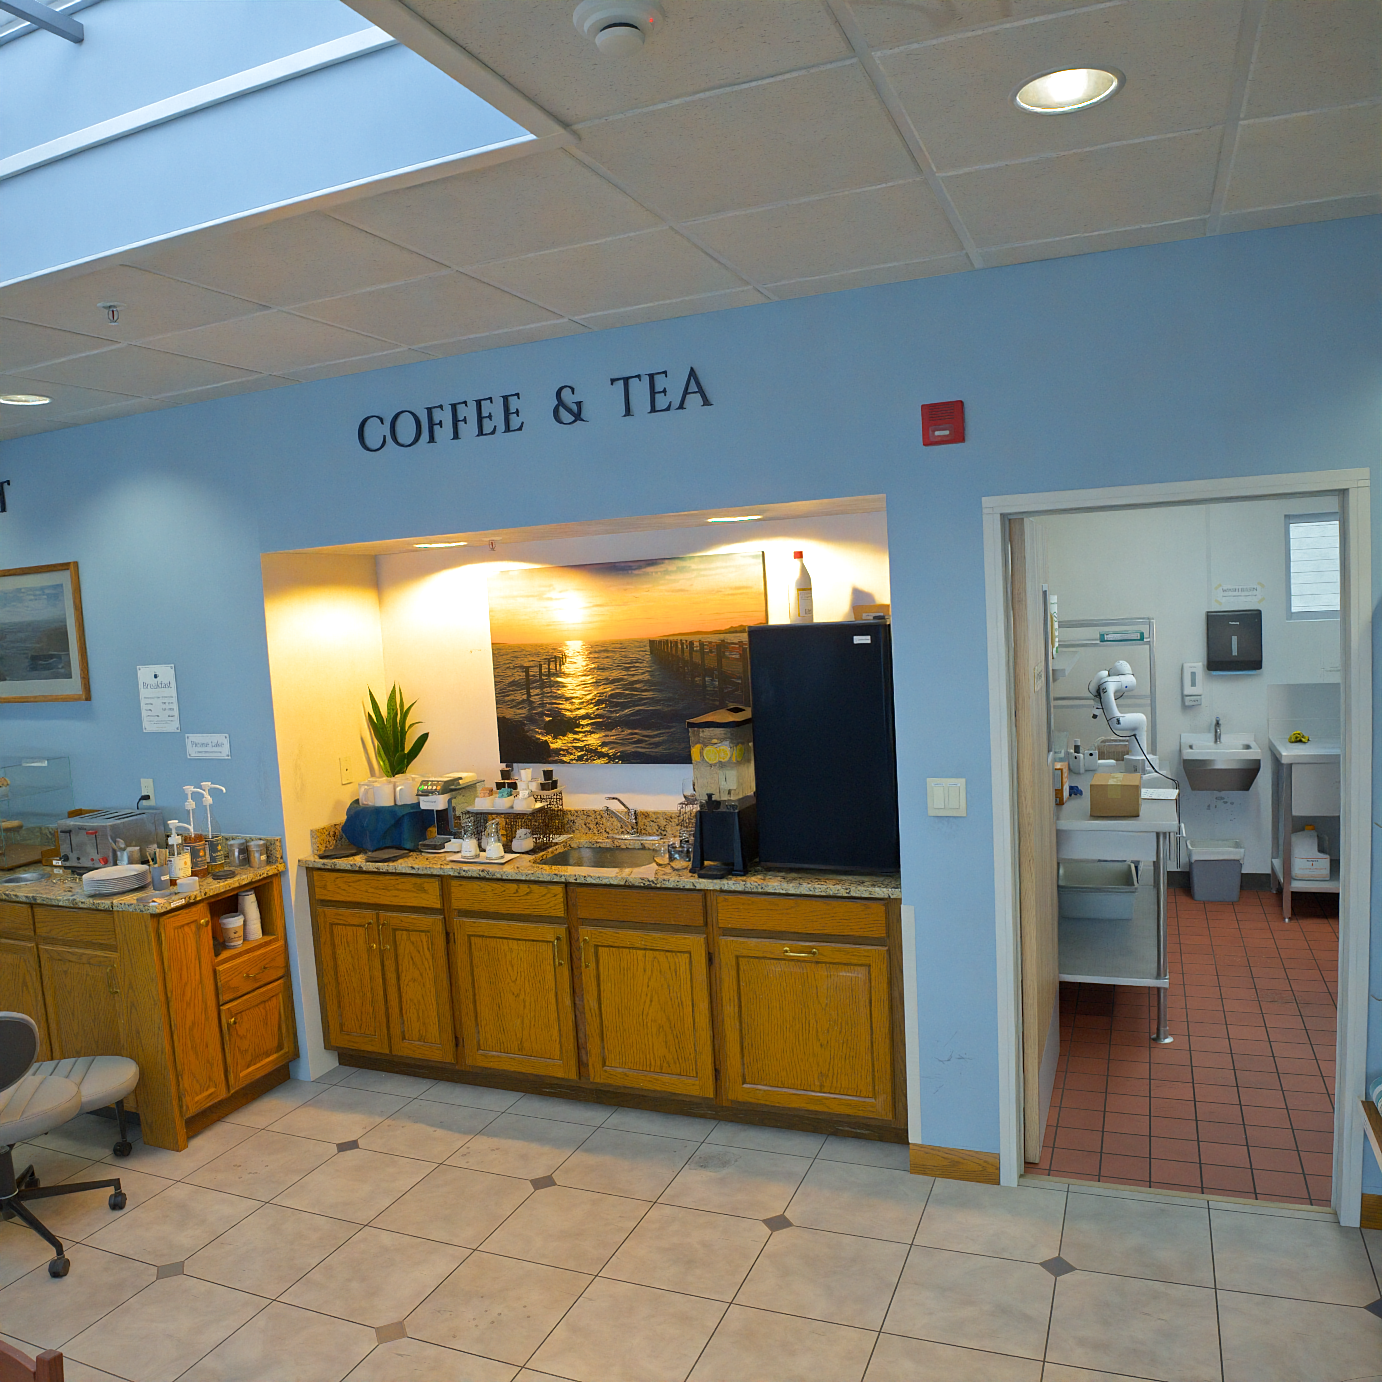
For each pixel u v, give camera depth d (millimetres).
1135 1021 4511
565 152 2125
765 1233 3161
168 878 3964
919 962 3373
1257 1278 2772
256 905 4293
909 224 2663
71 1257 3172
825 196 2449
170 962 3797
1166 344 2925
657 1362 2627
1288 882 5604
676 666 4306
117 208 2443
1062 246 2888
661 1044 3837
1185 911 5944
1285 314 2805
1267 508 6022
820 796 3620
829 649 3555
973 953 3305
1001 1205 3222
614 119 1983
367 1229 3286
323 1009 4448
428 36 1617
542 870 3955
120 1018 3884
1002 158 2262
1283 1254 2863
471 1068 4190
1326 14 1681
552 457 3675
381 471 3947
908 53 1786
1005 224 2691
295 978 4367
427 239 2568
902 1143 3631
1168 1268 2851
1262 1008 4540
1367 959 2878
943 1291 2834
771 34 1700
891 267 3021
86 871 4229
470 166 2123
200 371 3724
